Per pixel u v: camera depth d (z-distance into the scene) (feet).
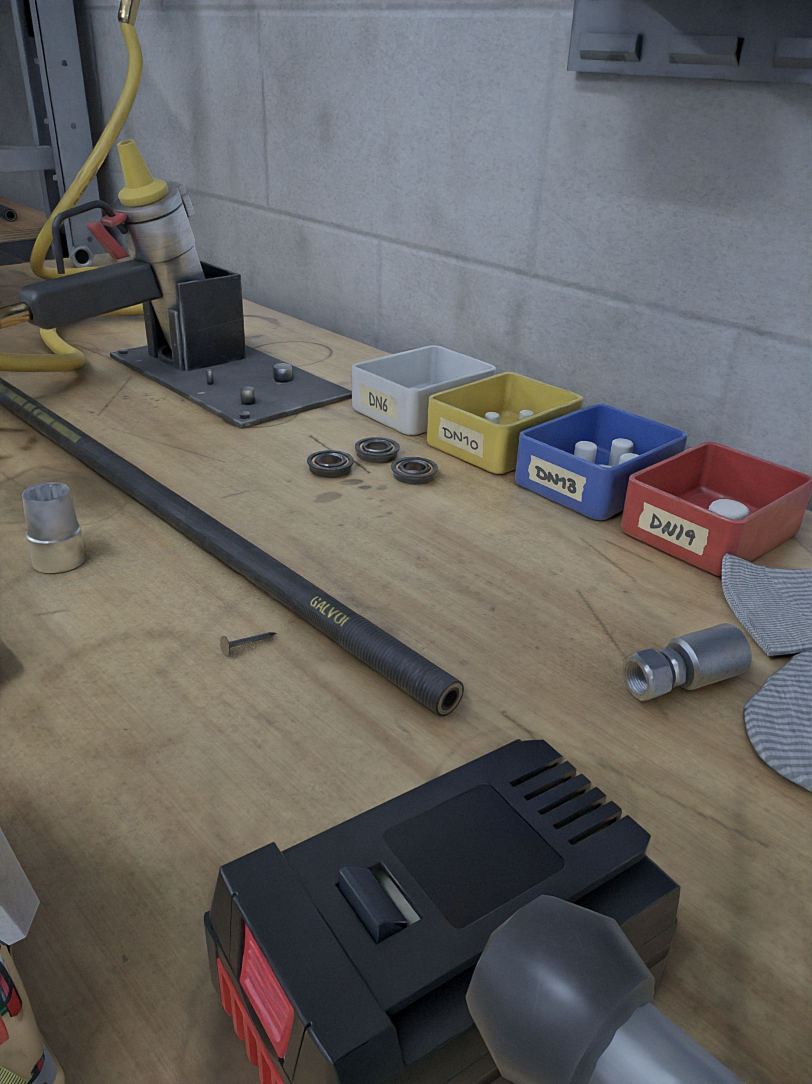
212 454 2.123
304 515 1.865
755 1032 0.906
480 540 1.796
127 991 0.921
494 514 1.899
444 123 2.518
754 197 1.934
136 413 2.337
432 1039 0.715
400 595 1.605
